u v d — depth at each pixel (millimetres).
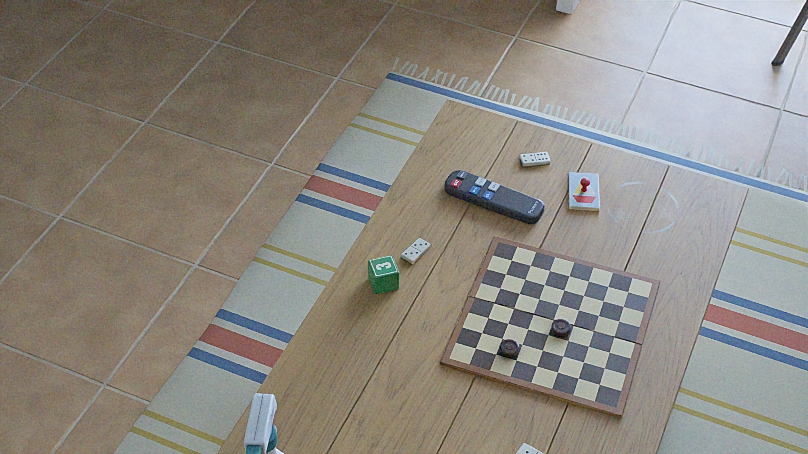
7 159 2685
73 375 2275
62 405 2228
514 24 3056
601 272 1875
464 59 2954
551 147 2085
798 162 2712
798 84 2904
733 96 2872
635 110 2830
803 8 2796
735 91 2883
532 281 1860
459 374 1744
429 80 2892
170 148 2717
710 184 2026
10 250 2495
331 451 1650
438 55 2964
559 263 1887
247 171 2669
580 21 3068
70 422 2202
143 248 2504
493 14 3084
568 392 1715
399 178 2026
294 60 2943
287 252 2496
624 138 2755
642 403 1712
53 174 2654
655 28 3052
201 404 2228
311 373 1741
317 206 2590
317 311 1822
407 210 1974
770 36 3035
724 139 2763
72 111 2801
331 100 2841
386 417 1690
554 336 1786
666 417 1696
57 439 2176
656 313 1828
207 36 3005
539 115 2807
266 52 2963
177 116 2794
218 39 2998
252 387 2257
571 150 2080
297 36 3010
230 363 2295
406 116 2798
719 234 1945
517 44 2999
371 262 1839
